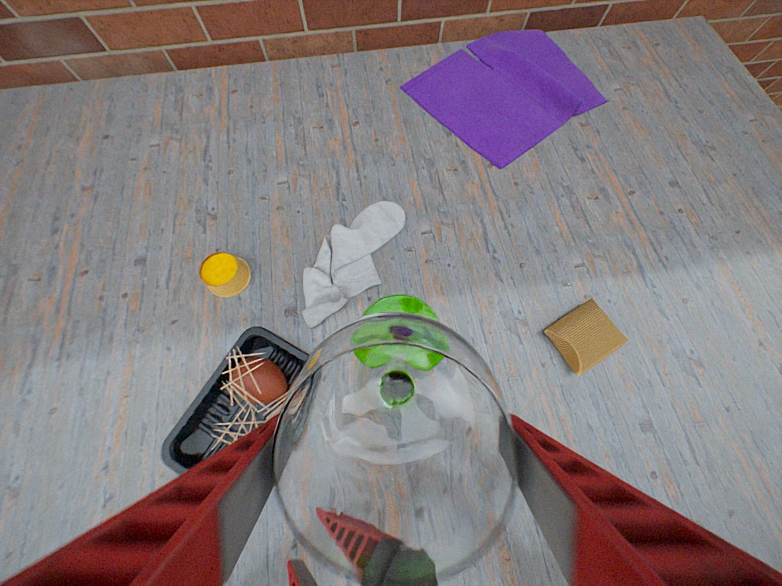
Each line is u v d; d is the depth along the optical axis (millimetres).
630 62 708
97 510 400
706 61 712
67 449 424
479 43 718
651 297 510
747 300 509
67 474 413
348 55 706
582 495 67
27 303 495
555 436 436
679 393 457
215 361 467
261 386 400
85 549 55
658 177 595
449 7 722
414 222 555
